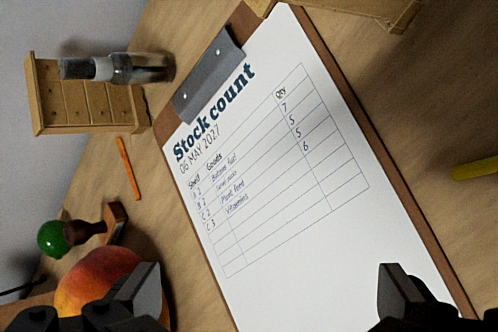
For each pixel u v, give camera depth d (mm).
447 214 261
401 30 264
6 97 505
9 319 689
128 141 535
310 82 320
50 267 825
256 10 195
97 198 622
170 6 441
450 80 250
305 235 340
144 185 519
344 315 321
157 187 498
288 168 345
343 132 304
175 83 450
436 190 265
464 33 241
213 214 422
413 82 267
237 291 409
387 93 281
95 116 453
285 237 356
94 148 610
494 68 231
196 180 435
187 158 442
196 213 442
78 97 448
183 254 476
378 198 290
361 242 304
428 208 270
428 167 267
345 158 306
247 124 373
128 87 487
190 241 463
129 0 479
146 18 476
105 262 457
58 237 670
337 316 326
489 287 246
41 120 411
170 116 457
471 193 249
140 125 477
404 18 255
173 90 454
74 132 450
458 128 250
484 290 248
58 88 438
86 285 441
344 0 220
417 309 132
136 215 542
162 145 475
